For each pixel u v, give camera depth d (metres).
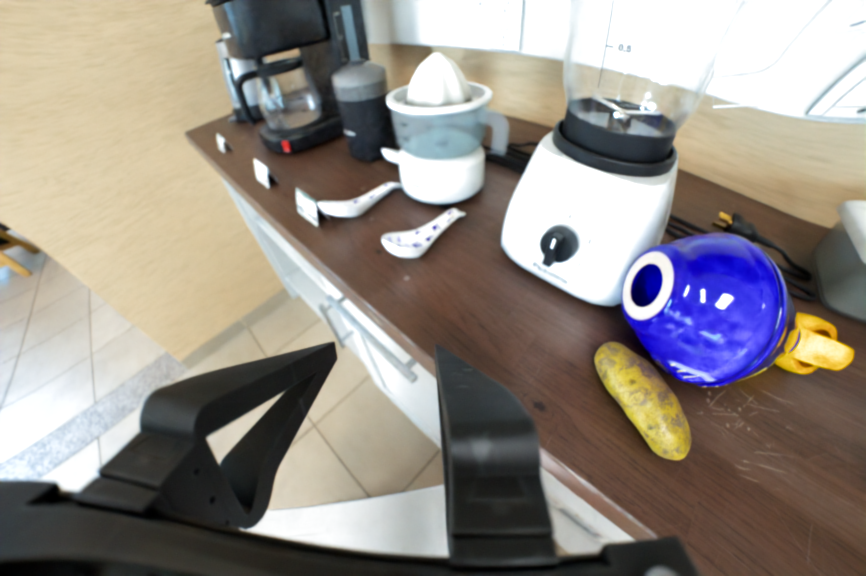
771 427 0.191
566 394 0.235
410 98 0.369
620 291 0.264
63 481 0.891
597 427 0.214
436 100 0.343
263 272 1.320
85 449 0.966
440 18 0.598
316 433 1.033
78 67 0.585
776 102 0.304
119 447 0.975
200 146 0.720
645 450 0.197
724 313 0.162
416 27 0.653
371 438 1.016
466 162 0.392
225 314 1.263
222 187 1.023
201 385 0.077
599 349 0.240
